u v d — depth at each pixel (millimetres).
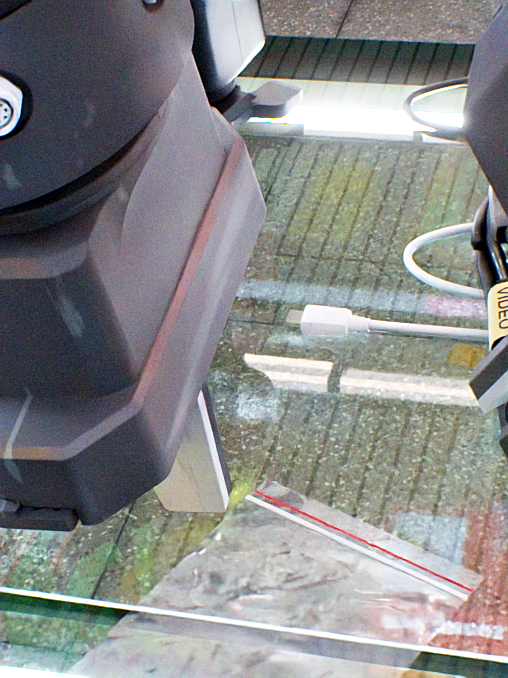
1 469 456
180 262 472
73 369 448
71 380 451
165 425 459
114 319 440
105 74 408
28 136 407
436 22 3067
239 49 807
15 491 461
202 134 482
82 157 414
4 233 439
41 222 435
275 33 3100
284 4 3180
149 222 456
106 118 412
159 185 460
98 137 413
